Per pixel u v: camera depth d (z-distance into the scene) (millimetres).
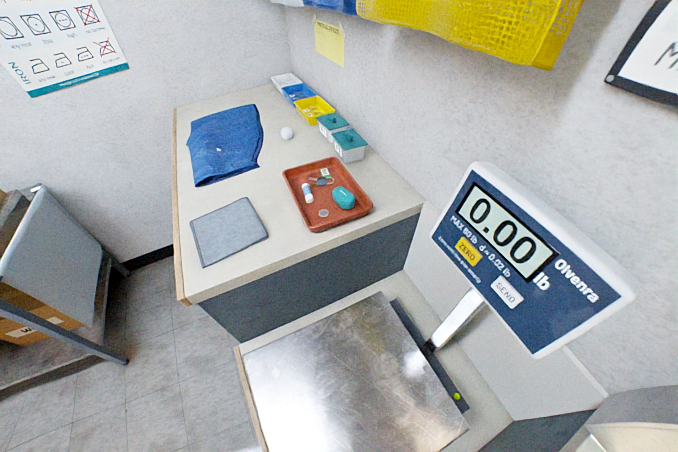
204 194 687
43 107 854
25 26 695
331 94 937
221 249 547
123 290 1511
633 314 278
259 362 605
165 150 1225
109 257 1412
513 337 495
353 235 598
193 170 728
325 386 567
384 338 636
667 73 185
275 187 694
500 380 575
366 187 682
